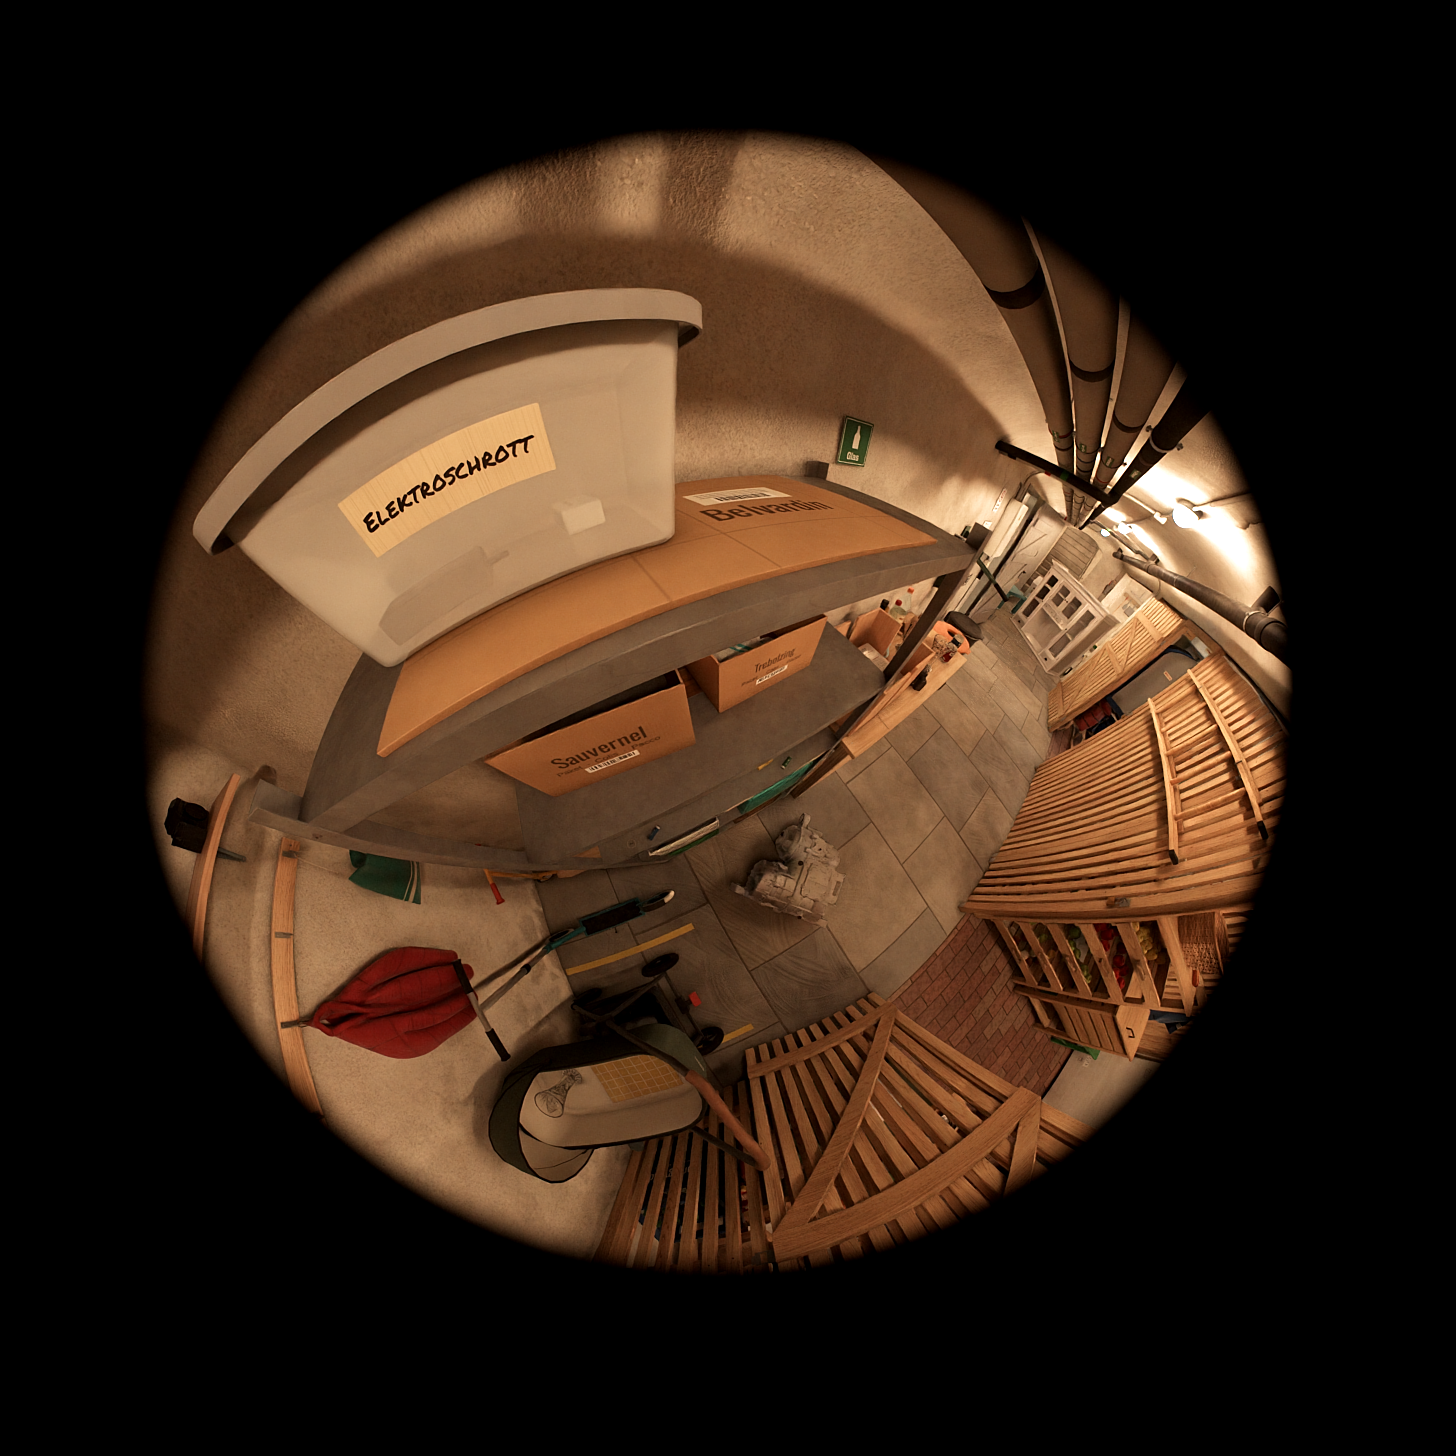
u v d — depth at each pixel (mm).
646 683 573
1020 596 2796
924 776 1656
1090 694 1240
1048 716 1866
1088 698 1243
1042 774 1367
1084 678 1386
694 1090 365
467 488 85
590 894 1293
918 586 1222
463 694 107
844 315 165
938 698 2070
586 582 161
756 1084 481
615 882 1347
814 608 181
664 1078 403
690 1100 325
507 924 888
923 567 214
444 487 76
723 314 162
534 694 117
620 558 179
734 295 136
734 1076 640
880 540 211
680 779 449
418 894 504
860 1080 344
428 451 57
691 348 202
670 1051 417
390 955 257
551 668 124
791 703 535
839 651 622
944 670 1133
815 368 264
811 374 274
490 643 130
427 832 710
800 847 1248
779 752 483
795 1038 771
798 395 310
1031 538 1509
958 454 530
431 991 290
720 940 1159
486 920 781
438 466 66
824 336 207
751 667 457
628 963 1064
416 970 310
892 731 1896
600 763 395
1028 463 468
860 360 253
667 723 386
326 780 75
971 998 674
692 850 1473
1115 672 932
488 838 1017
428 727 102
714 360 225
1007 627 2856
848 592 185
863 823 1511
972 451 529
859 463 475
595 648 131
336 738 96
